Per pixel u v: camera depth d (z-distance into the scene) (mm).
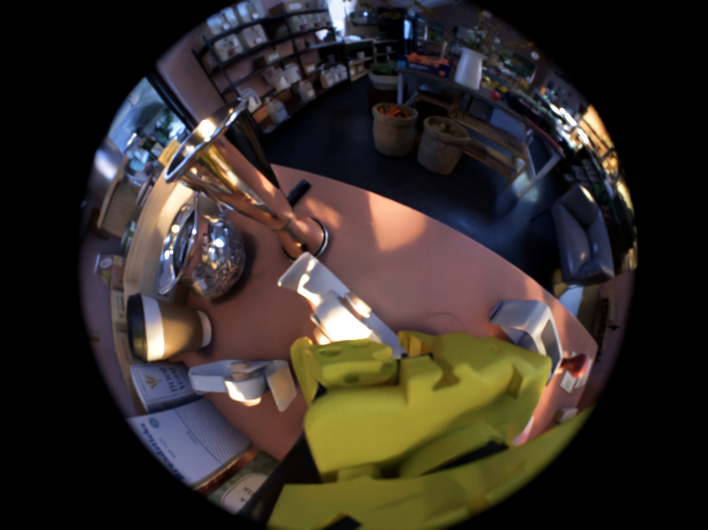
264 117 1587
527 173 1179
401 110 980
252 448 94
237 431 100
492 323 109
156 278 101
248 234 165
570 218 543
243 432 103
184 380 106
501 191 1152
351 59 1752
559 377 67
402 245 143
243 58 650
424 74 651
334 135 1517
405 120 922
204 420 79
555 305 101
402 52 2048
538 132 453
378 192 1255
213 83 630
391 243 144
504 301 115
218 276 112
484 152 1065
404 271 137
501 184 1171
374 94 1299
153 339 56
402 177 1273
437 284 131
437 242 140
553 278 868
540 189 1108
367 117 1569
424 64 589
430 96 884
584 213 410
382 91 1225
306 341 88
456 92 1055
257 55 744
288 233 114
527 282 117
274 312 139
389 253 142
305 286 125
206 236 102
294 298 141
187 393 92
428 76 646
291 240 121
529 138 855
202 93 628
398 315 128
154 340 57
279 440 101
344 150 1428
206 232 103
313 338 130
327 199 163
